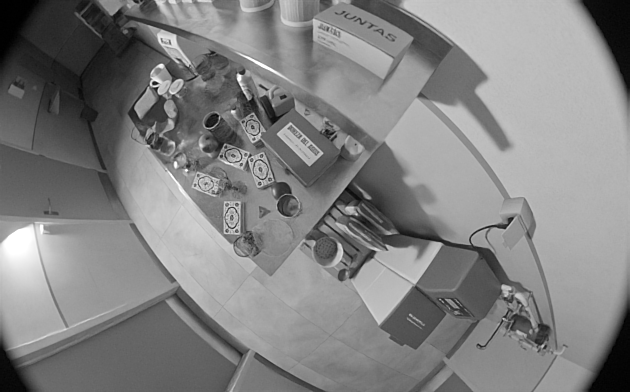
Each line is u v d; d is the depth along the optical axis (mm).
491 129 244
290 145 576
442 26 166
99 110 1701
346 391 1350
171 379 677
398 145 556
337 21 173
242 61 238
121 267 1009
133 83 1705
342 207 1406
